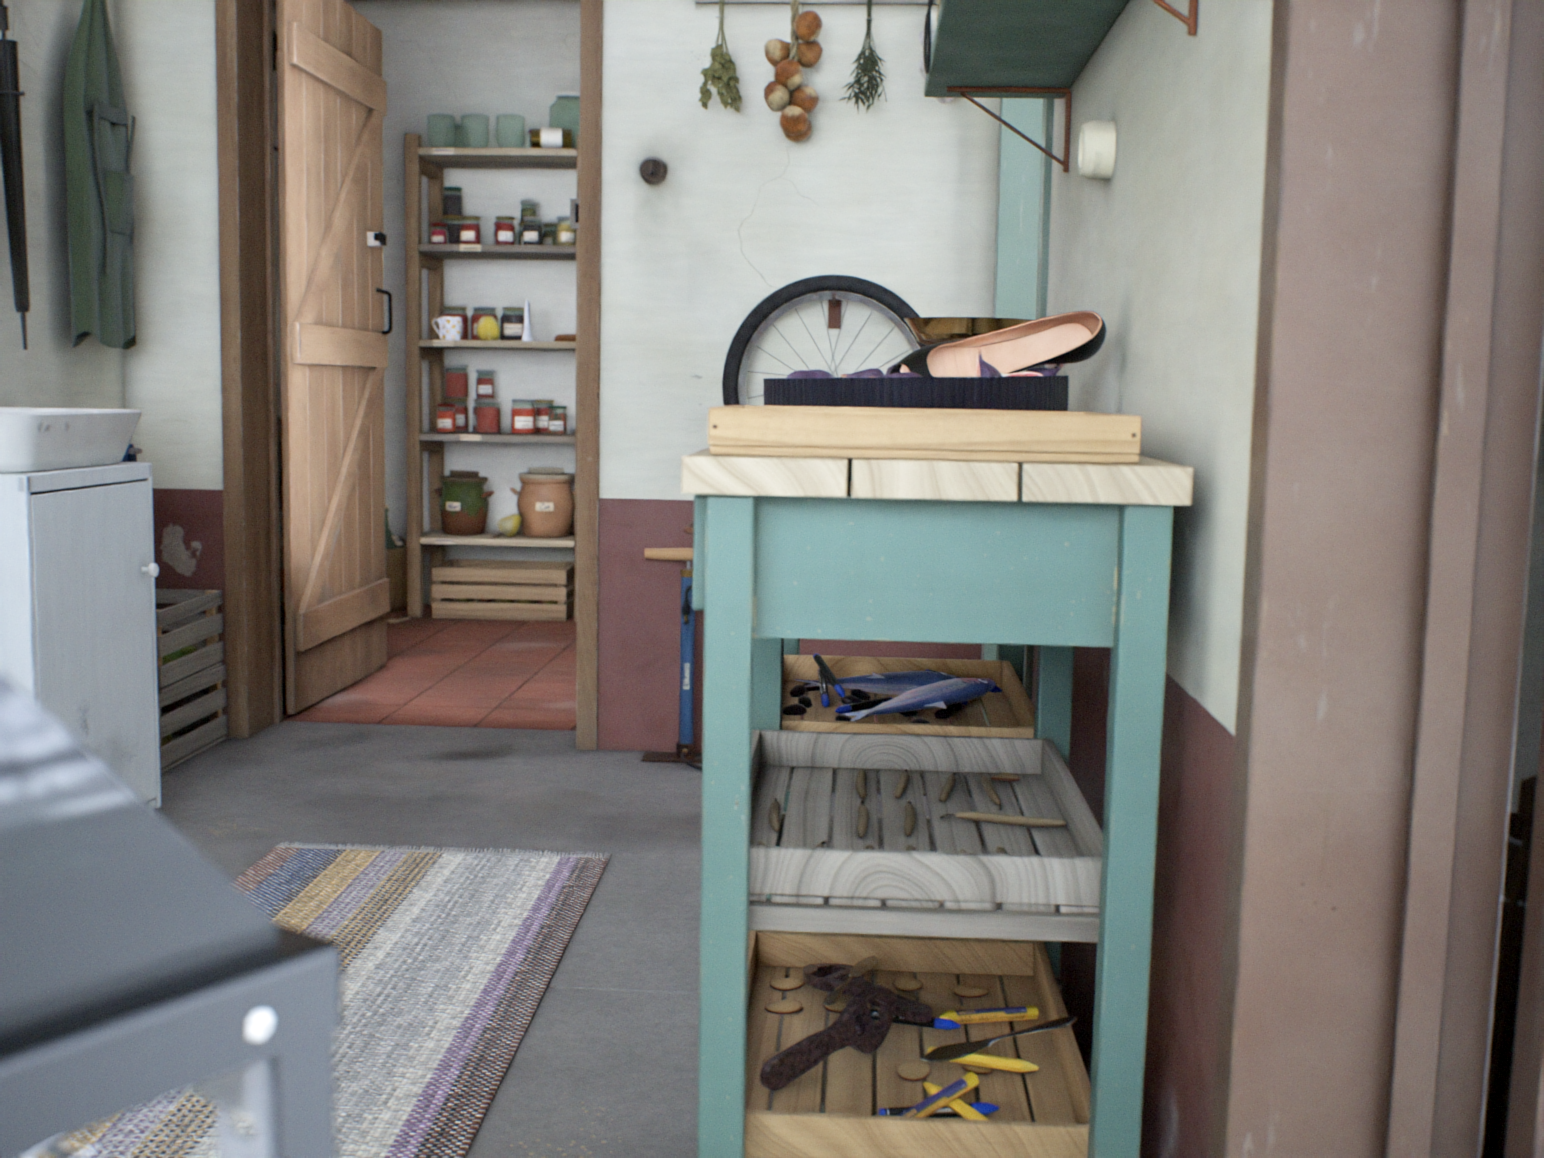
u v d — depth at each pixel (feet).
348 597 14.361
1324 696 3.608
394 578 19.409
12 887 1.525
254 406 12.408
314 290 13.262
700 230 11.819
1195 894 4.348
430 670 15.620
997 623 4.424
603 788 11.134
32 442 8.447
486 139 19.609
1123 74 5.939
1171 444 4.856
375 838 9.791
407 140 18.448
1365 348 3.513
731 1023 4.512
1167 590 4.295
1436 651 3.542
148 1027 1.527
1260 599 3.593
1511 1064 4.474
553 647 17.133
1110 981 4.430
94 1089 1.481
